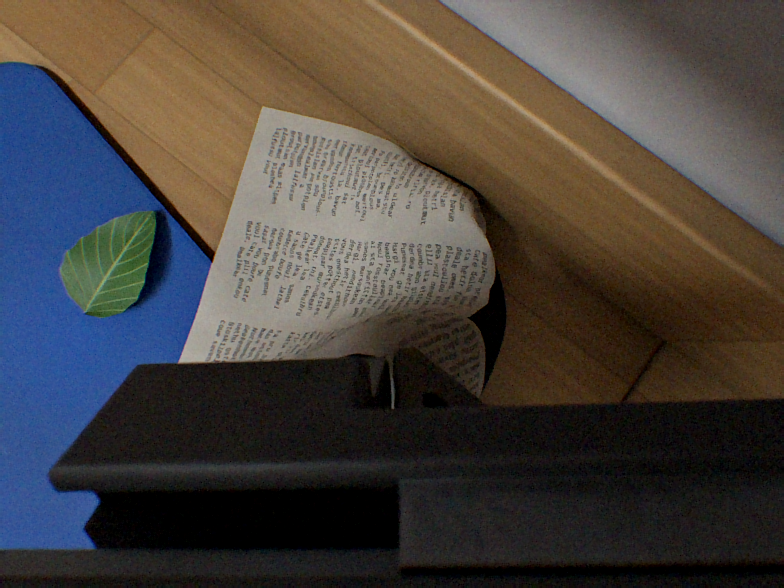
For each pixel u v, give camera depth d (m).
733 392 0.177
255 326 0.171
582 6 0.099
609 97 0.115
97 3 0.195
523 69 0.120
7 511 0.164
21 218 0.178
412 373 0.091
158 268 0.176
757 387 0.160
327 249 0.179
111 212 0.179
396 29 0.124
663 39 0.093
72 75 0.191
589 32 0.103
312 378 0.051
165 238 0.178
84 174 0.181
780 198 0.107
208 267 0.177
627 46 0.100
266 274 0.178
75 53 0.192
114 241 0.172
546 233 0.168
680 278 0.134
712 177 0.115
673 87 0.101
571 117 0.118
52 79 0.187
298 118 0.189
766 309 0.120
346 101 0.188
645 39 0.096
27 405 0.169
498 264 0.184
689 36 0.089
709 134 0.105
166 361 0.172
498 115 0.126
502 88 0.119
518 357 0.179
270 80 0.192
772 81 0.086
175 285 0.176
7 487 0.165
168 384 0.052
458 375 0.126
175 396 0.050
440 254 0.160
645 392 0.179
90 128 0.183
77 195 0.180
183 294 0.175
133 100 0.190
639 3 0.090
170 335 0.173
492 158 0.148
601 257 0.156
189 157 0.187
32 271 0.175
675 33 0.090
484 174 0.161
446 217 0.156
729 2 0.079
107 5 0.195
